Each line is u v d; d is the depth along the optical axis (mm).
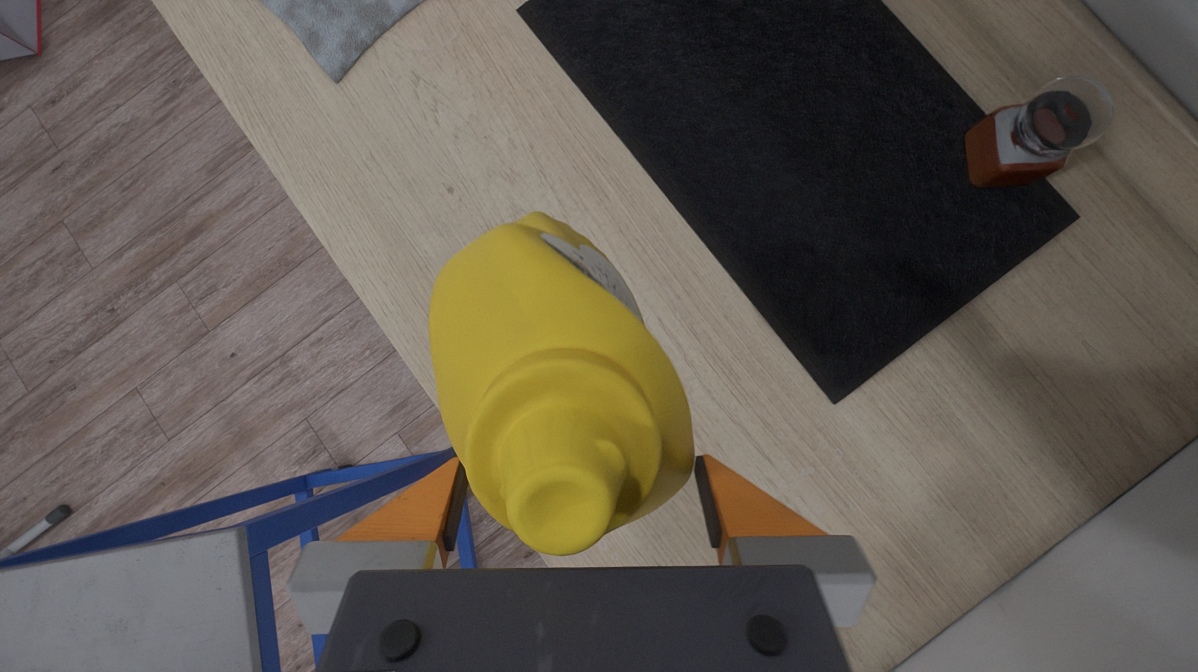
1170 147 468
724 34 555
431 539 125
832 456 513
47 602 557
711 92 551
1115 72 467
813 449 515
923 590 496
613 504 96
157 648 545
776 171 538
